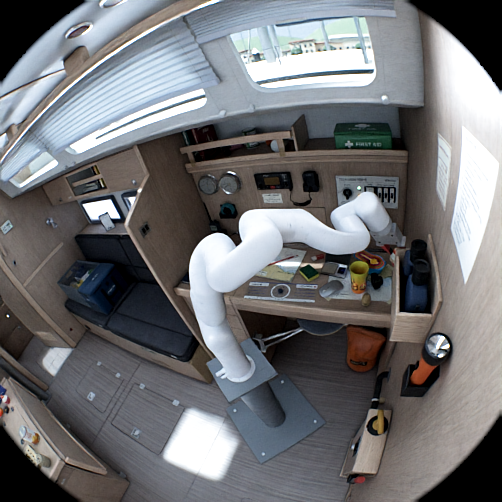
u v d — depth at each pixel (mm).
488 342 203
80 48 385
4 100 370
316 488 1033
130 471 1277
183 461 1333
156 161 1210
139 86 641
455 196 376
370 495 498
